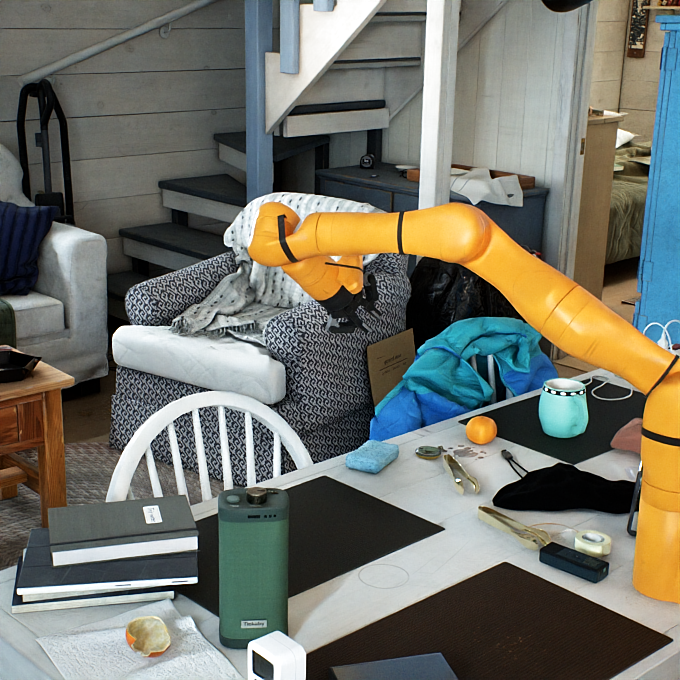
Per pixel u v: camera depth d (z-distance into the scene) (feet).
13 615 5.436
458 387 8.250
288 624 5.381
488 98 17.474
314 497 6.708
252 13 16.896
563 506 6.567
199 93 19.718
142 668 4.995
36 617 5.420
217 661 5.069
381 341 13.536
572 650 5.207
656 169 11.200
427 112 14.961
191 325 13.241
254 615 5.122
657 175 11.204
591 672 5.044
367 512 6.525
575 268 18.030
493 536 6.283
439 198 15.198
